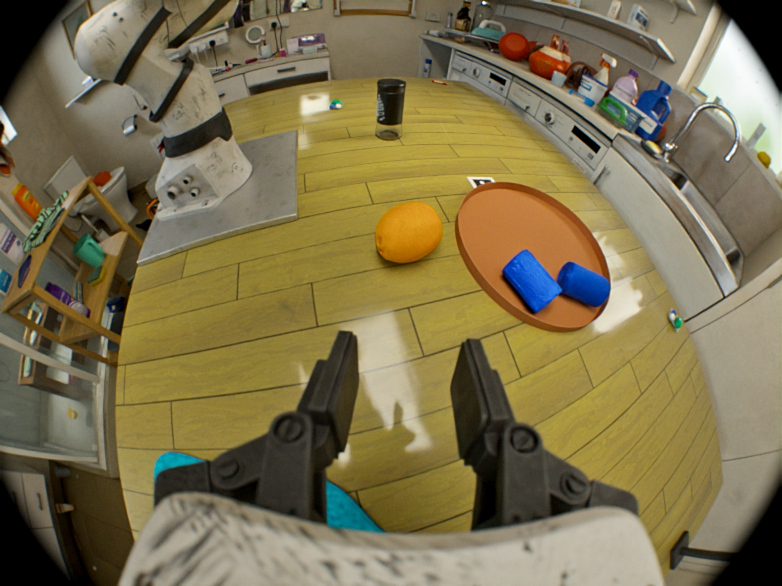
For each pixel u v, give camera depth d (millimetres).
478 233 366
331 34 1145
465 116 615
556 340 287
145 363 229
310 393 74
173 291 286
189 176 299
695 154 433
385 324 287
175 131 235
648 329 301
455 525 179
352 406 90
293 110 590
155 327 256
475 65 960
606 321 305
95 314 495
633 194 480
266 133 513
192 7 109
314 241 341
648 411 230
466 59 1001
